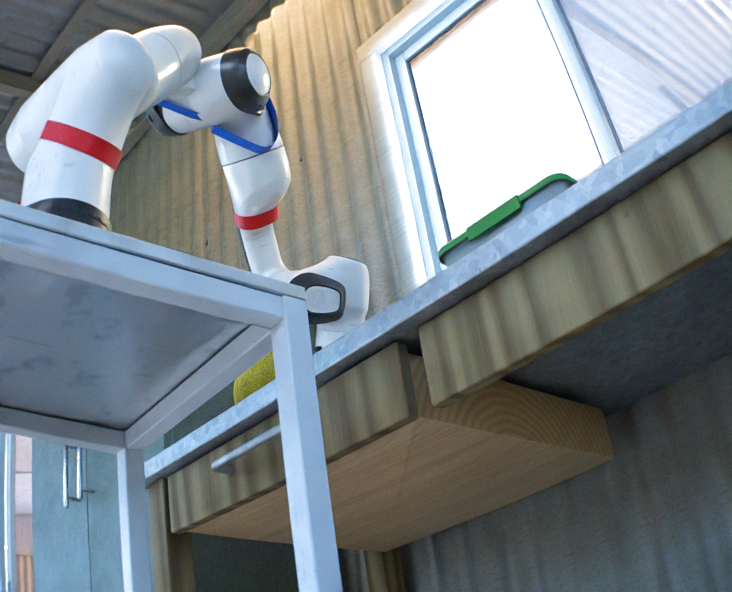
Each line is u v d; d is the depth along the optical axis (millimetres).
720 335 1146
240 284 799
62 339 841
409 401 961
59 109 940
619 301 787
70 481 1856
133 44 968
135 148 3205
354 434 1005
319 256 2085
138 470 1040
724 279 998
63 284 755
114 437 1042
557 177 972
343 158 2149
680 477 1246
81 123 939
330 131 2213
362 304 1506
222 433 1183
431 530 1444
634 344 1121
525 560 1417
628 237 798
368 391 1008
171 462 1264
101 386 944
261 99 1291
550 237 859
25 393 937
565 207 835
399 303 979
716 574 1131
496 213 1019
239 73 1249
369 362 1021
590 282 819
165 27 1203
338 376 1056
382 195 1969
